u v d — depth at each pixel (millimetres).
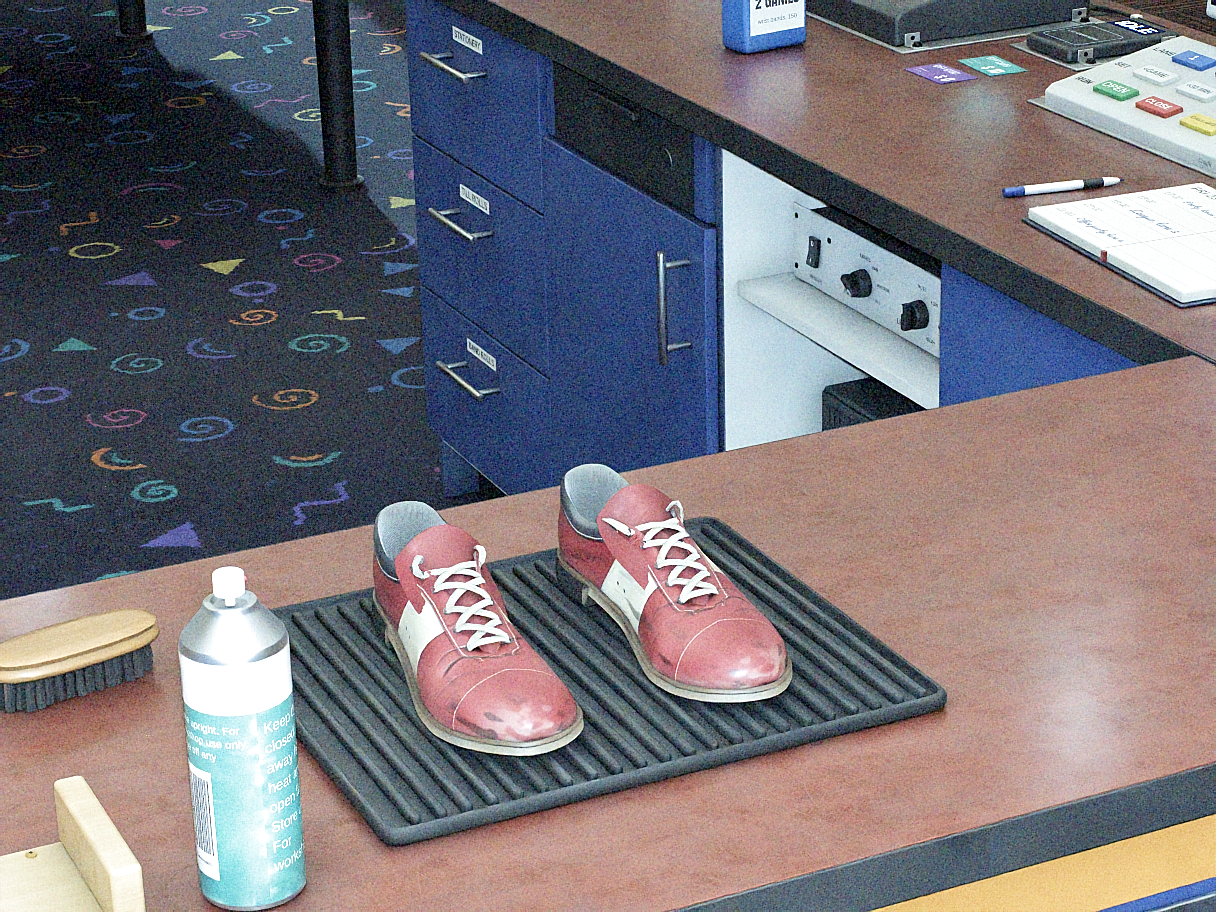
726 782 1907
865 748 1946
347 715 2000
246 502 4692
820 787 1897
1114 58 3622
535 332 4147
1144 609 2136
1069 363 2876
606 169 3836
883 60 3655
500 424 4342
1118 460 2405
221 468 4831
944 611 2142
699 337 3649
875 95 3500
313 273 5780
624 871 1803
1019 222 3016
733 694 1968
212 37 7645
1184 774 1904
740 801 1883
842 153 3271
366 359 5306
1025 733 1960
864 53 3691
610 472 2169
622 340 3870
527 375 4206
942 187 3139
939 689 1998
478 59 4153
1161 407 2515
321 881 1802
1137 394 2545
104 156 6610
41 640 2044
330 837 1853
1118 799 1886
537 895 1779
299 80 7203
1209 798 1921
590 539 2109
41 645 2037
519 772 1915
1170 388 2557
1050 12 3788
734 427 3682
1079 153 3246
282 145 6656
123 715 2020
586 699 2015
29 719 2018
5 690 2062
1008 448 2436
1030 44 3671
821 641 2079
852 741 1956
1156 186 3121
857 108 3447
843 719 1960
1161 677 2032
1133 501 2324
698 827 1852
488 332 4318
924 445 2447
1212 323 2711
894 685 2023
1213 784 1919
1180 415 2496
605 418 3972
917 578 2198
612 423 3953
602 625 2118
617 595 2094
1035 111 3414
